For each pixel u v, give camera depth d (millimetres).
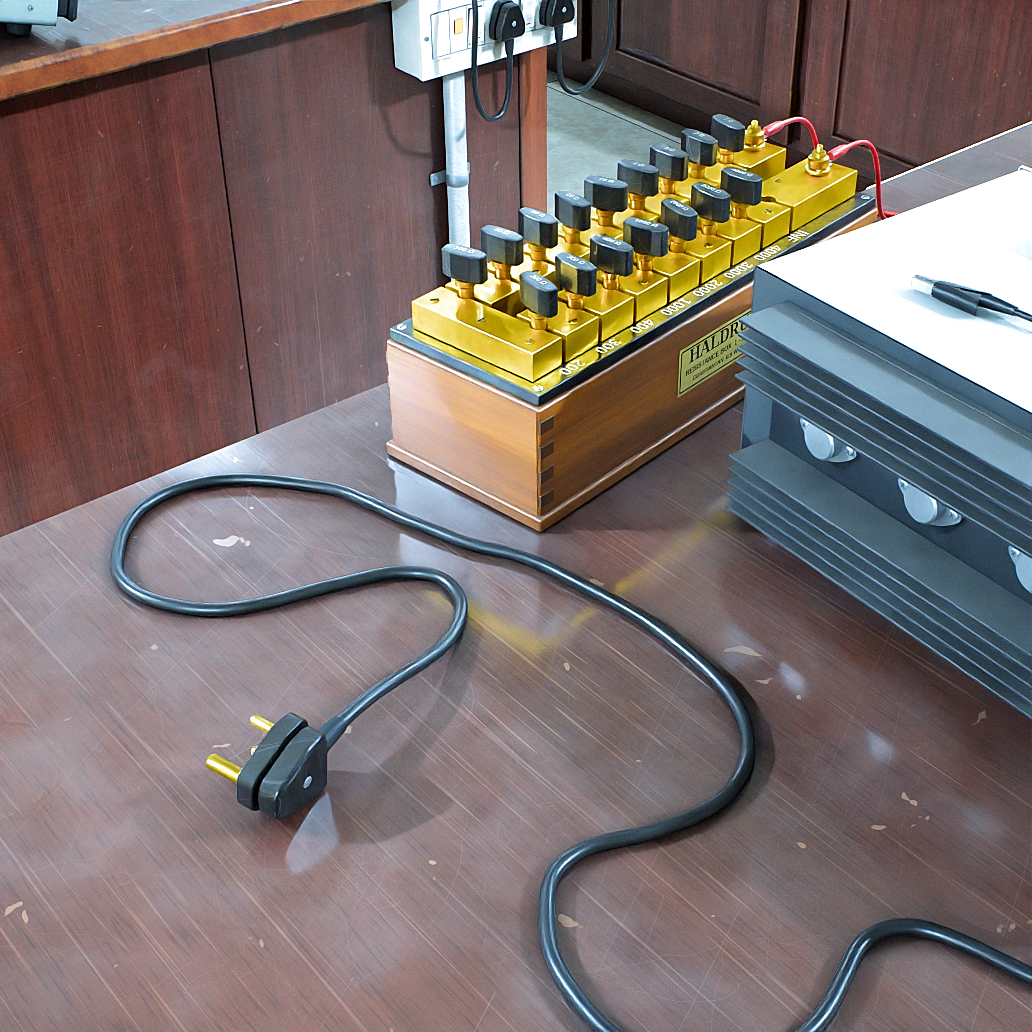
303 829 690
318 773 696
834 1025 606
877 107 3076
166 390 1772
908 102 3014
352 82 1745
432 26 1711
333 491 888
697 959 631
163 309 1723
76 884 667
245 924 649
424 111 1823
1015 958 630
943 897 655
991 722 737
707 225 921
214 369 1800
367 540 858
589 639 789
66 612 812
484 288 876
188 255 1712
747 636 789
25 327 1630
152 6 1570
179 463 1828
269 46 1661
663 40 3466
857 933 640
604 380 853
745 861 672
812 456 814
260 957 635
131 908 656
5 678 772
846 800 699
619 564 837
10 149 1536
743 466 818
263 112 1692
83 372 1696
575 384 838
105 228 1637
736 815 693
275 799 673
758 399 842
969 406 713
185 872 671
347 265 1852
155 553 851
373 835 686
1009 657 707
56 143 1562
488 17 1751
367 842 683
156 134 1625
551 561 840
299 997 619
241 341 1806
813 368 756
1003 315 760
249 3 1573
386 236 1869
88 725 744
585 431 858
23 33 1497
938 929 634
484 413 850
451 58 1744
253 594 822
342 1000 618
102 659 782
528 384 827
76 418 1716
